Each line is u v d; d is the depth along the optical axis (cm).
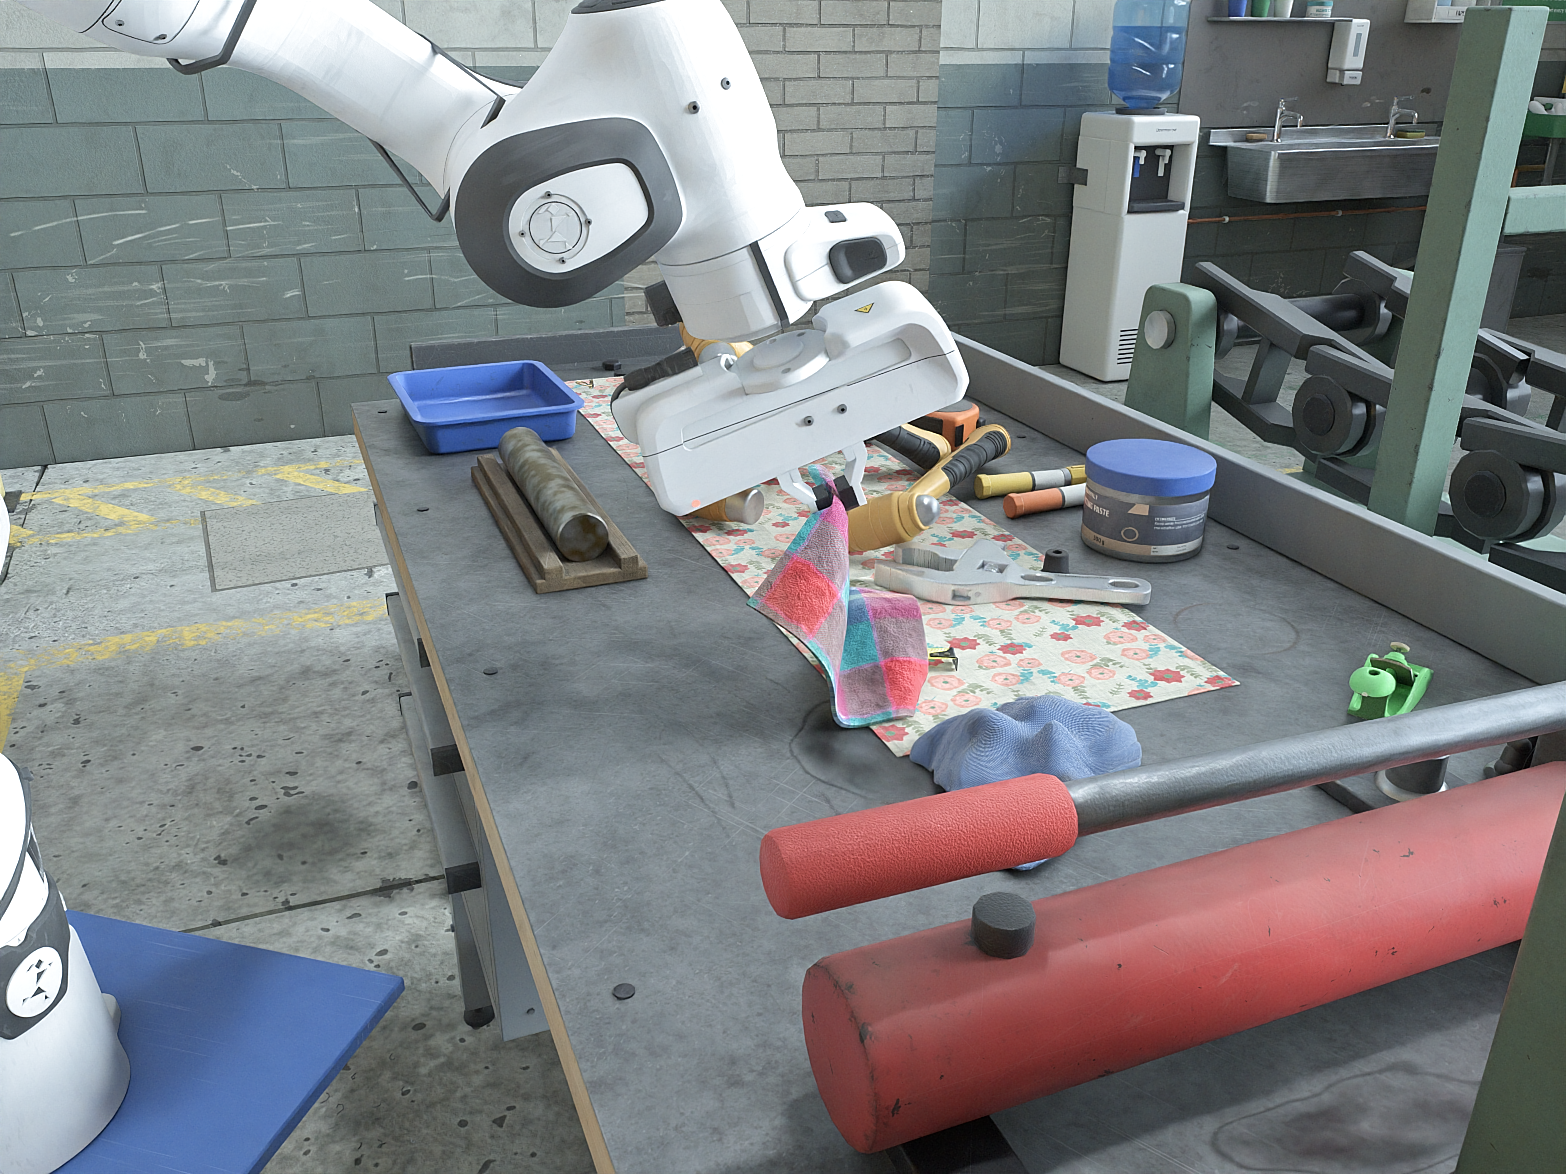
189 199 390.0
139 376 403.0
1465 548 142.0
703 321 71.0
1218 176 526.7
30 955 69.5
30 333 387.3
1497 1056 43.3
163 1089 77.7
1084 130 487.7
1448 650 91.7
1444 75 550.2
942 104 469.9
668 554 107.1
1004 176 490.2
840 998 46.9
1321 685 86.7
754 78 66.4
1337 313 147.2
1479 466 111.8
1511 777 60.7
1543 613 85.8
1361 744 52.2
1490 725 54.7
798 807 72.8
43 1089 71.6
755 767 76.6
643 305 455.6
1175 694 85.1
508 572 103.4
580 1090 55.3
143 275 393.0
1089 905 51.3
